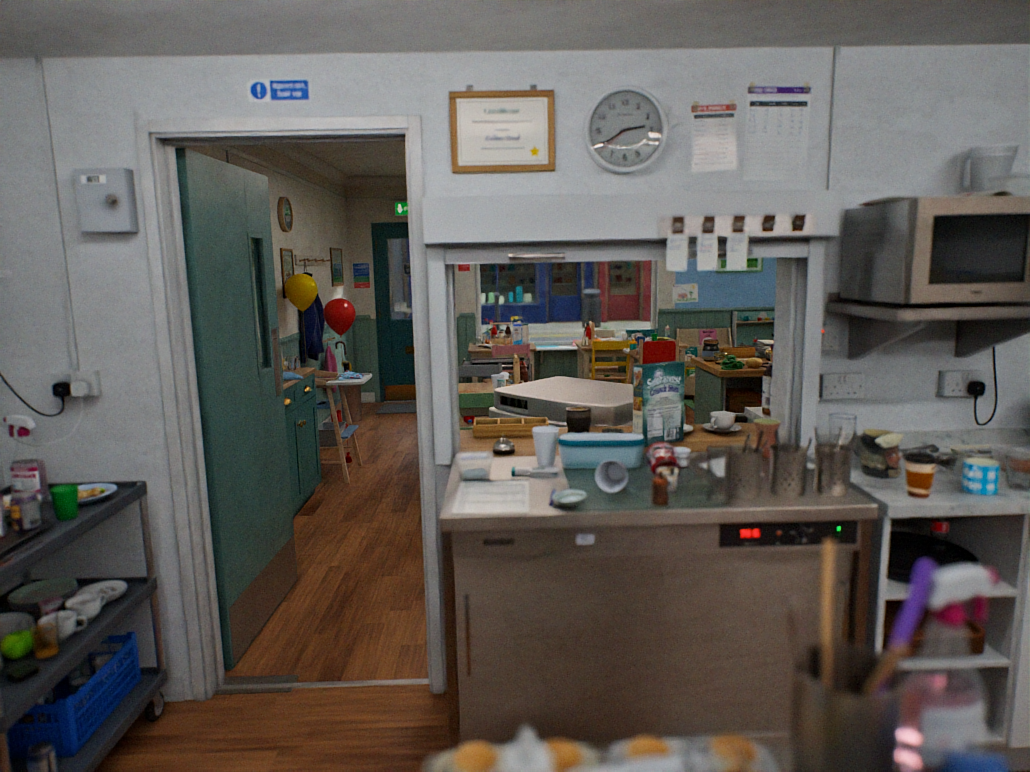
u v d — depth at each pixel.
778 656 2.045
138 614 2.562
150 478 2.482
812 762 0.857
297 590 3.501
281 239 5.669
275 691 2.658
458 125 2.305
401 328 8.304
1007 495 1.984
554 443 2.362
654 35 2.153
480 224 2.200
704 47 2.282
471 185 2.345
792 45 2.280
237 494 2.874
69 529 1.967
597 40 2.189
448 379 2.365
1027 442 2.514
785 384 2.498
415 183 2.325
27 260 2.351
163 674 2.481
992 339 2.282
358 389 7.345
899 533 2.365
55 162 2.303
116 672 2.331
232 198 2.876
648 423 2.575
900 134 2.351
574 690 2.023
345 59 2.273
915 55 2.311
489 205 2.191
